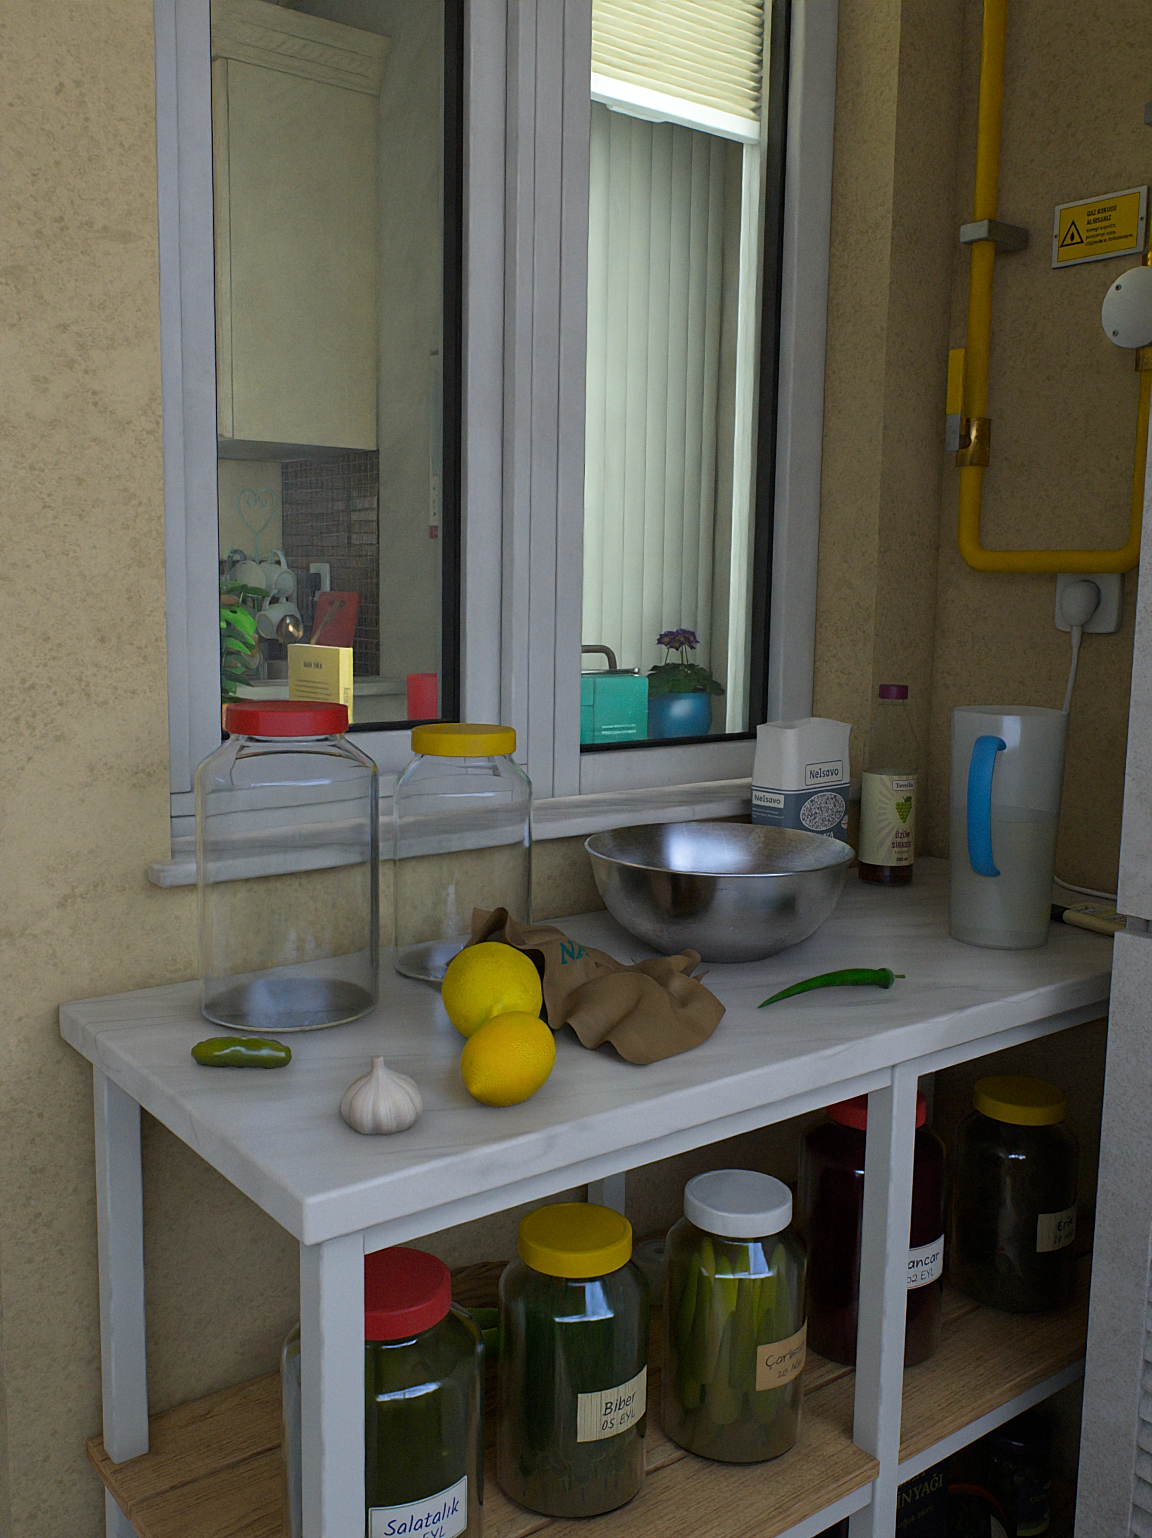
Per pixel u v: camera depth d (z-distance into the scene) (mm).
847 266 1701
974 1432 1271
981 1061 1763
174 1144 1212
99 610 1121
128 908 1163
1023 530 1665
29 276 1060
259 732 1053
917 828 1800
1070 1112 1665
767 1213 1153
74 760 1122
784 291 1703
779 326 1711
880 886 1614
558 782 1549
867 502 1700
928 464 1733
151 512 1138
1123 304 1437
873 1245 1164
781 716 1758
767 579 1749
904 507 1714
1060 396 1615
